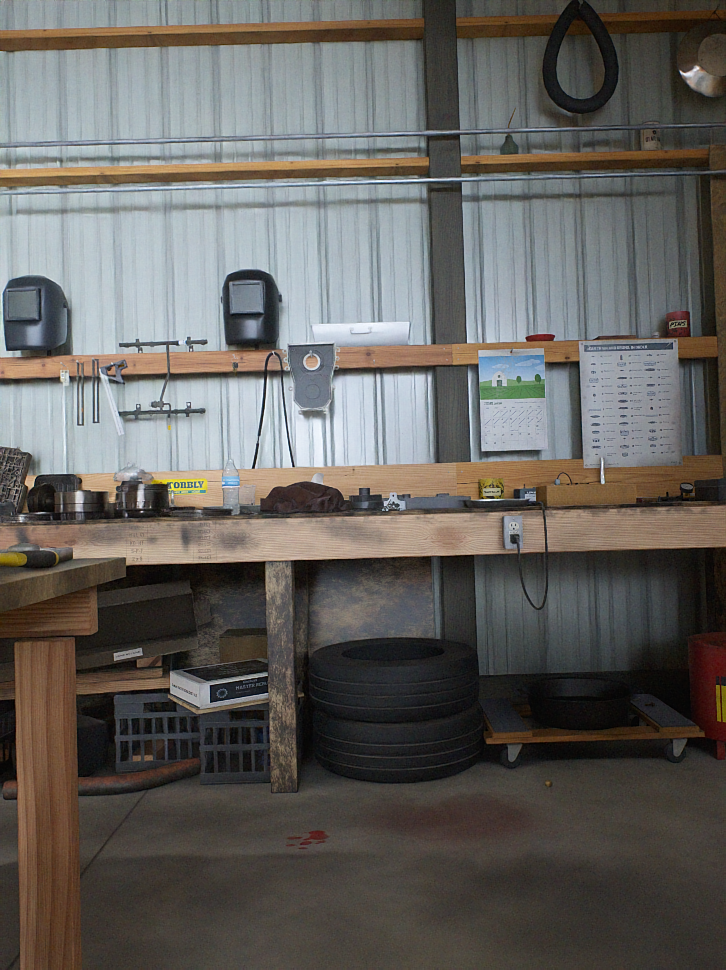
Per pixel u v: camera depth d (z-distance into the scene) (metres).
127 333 3.598
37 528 2.665
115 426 3.590
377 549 2.666
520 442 3.443
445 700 2.783
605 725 2.891
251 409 3.591
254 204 3.616
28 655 1.339
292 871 2.106
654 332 3.505
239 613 3.503
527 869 2.077
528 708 3.216
